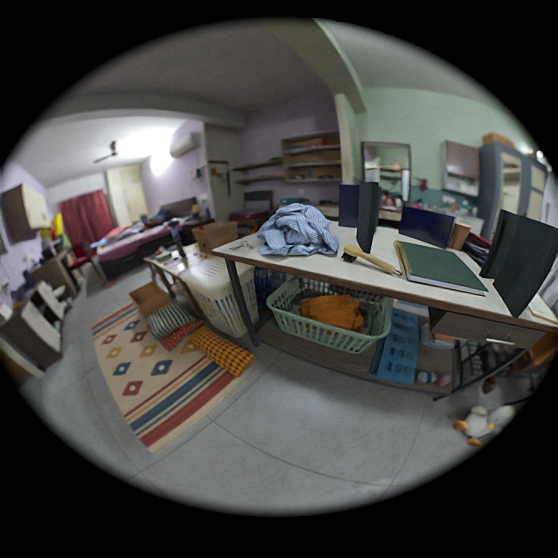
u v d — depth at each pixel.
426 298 0.247
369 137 1.465
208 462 0.224
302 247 0.444
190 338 0.874
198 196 2.721
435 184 1.348
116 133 1.267
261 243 0.586
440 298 0.235
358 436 0.336
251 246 0.563
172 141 2.289
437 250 0.411
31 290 0.484
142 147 2.358
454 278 0.257
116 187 3.255
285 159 2.109
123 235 2.349
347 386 0.616
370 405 0.482
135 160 3.018
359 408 0.482
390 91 0.783
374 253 0.453
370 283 0.315
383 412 0.423
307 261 0.429
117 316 1.119
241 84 1.008
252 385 0.673
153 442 0.251
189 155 2.281
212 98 1.262
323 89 1.146
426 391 0.373
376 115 1.183
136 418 0.354
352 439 0.328
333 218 2.477
